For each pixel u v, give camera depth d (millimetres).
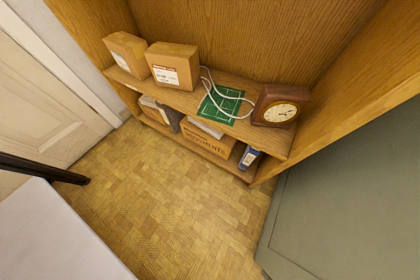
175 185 747
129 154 865
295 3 324
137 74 528
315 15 321
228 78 547
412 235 179
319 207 359
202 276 546
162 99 492
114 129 982
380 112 167
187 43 576
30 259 419
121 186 756
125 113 995
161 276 550
